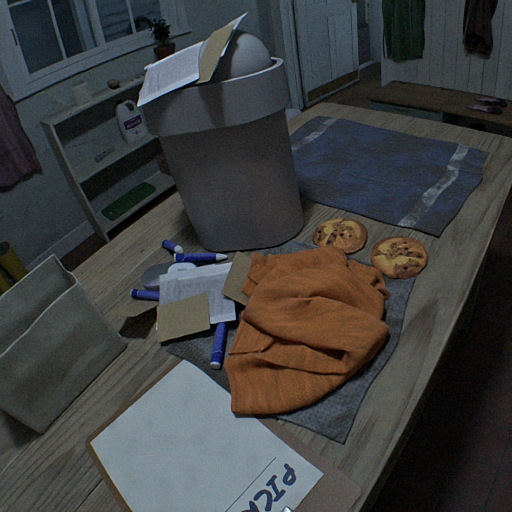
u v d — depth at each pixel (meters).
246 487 0.315
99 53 1.692
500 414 1.159
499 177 0.821
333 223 0.671
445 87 2.561
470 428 1.125
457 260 0.610
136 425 0.355
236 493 0.308
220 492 0.307
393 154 0.902
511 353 1.364
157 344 0.463
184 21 2.146
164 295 0.513
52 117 1.455
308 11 3.027
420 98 2.377
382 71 2.719
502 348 1.386
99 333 0.403
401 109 2.405
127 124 1.880
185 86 0.446
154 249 0.632
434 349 0.474
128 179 2.159
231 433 0.366
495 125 2.550
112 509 0.266
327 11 3.254
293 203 0.628
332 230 0.652
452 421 1.151
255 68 0.469
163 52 1.942
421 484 0.973
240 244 0.617
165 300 0.507
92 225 1.918
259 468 0.335
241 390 0.404
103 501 0.271
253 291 0.487
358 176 0.820
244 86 0.453
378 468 0.346
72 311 0.360
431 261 0.609
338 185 0.792
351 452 0.361
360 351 0.421
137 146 1.924
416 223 0.681
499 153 0.916
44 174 1.575
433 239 0.654
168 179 2.298
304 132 1.014
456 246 0.638
